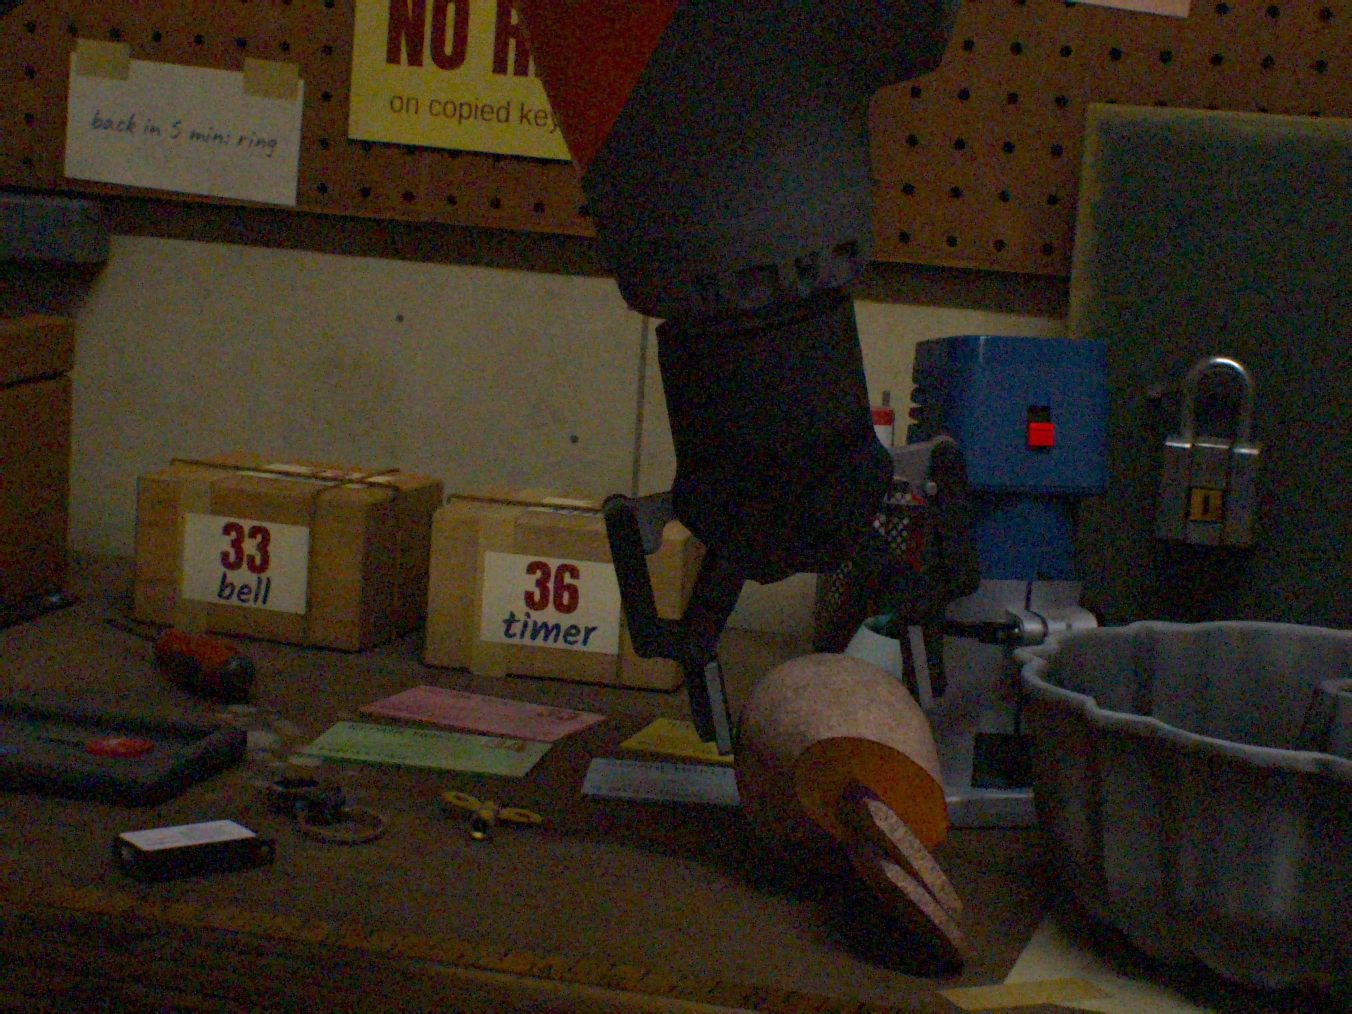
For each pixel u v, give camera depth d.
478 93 1.541
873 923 1.045
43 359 1.481
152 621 1.466
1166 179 1.402
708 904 1.054
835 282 1.012
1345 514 1.402
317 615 1.435
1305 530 1.408
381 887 1.048
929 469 1.061
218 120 1.585
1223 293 1.402
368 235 1.593
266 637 1.446
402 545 1.467
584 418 1.576
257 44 1.573
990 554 1.180
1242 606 1.421
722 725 1.071
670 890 1.068
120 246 1.633
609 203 1.004
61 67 1.605
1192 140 1.396
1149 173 1.403
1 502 1.454
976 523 1.180
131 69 1.594
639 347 1.562
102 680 1.343
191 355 1.631
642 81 0.968
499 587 1.397
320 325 1.608
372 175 1.567
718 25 0.954
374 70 1.555
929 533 1.202
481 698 1.346
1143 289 1.412
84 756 1.190
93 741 1.205
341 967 0.974
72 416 1.656
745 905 1.056
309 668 1.395
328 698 1.336
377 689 1.360
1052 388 1.175
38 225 1.595
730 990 0.956
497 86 1.538
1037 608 1.182
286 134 1.576
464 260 1.581
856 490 1.053
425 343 1.594
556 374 1.576
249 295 1.617
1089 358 1.179
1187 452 1.385
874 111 1.490
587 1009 0.952
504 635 1.400
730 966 0.985
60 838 1.086
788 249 0.992
